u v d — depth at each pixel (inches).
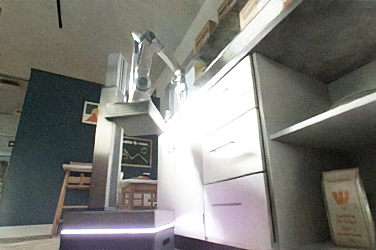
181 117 62.06
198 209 47.22
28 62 155.94
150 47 60.50
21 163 114.08
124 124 53.77
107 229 38.78
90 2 112.86
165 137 72.50
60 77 135.71
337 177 30.00
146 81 54.97
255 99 35.44
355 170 28.95
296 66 41.92
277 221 29.36
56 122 127.72
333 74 44.81
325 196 30.23
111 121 51.38
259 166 32.46
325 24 32.31
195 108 54.54
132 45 143.61
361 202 26.76
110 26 128.09
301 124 28.61
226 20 75.81
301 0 28.62
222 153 41.58
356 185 27.52
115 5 115.05
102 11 118.23
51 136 124.45
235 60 40.74
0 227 103.08
